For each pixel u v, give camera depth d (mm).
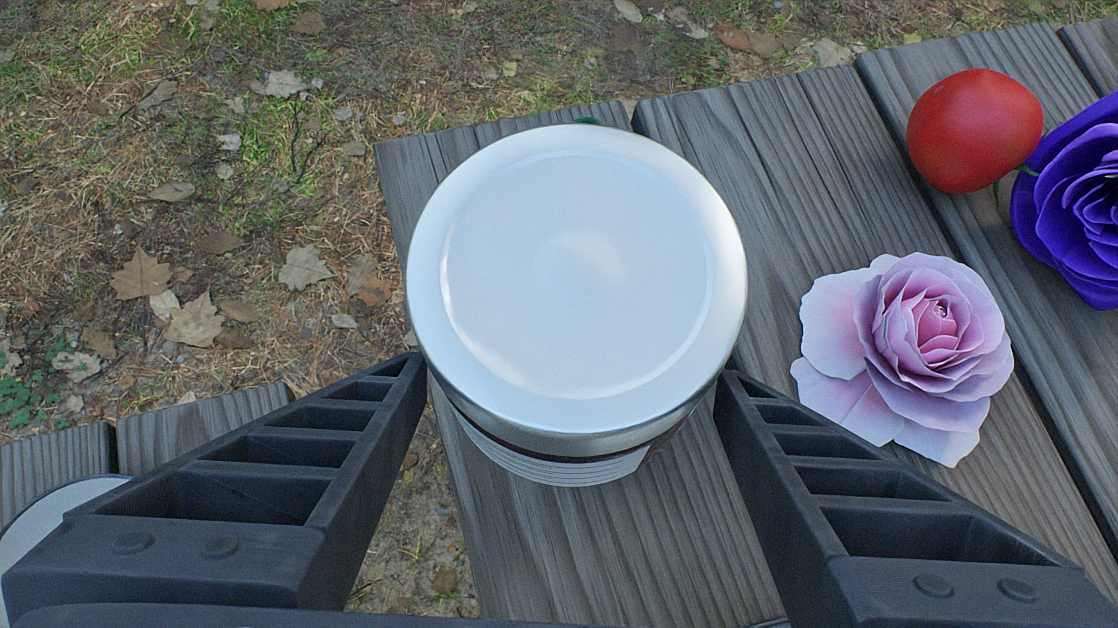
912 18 1515
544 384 150
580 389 150
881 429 354
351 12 1379
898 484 130
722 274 158
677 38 1433
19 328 1093
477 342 153
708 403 357
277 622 80
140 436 626
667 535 331
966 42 466
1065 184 378
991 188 424
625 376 151
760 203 404
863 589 95
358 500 118
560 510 331
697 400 156
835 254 397
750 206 403
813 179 414
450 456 336
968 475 356
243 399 646
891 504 117
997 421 368
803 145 423
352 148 1266
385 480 137
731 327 154
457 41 1376
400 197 384
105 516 101
